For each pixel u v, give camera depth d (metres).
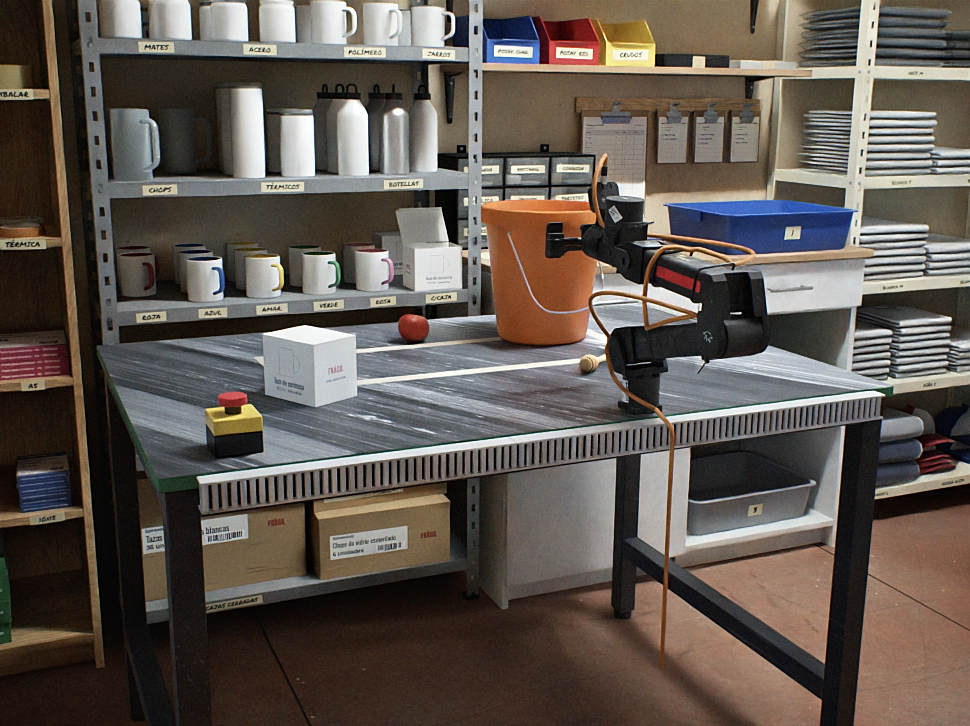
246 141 2.509
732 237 2.939
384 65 2.980
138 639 2.262
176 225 2.853
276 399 1.843
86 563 2.617
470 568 2.937
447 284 2.753
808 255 3.011
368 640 2.733
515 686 2.527
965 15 3.738
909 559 3.244
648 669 2.607
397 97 2.664
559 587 3.016
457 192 2.964
